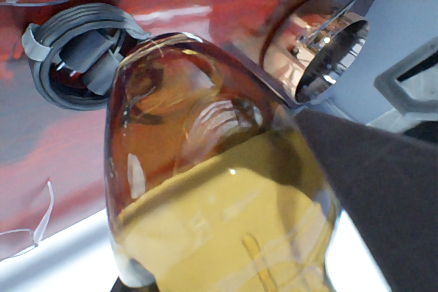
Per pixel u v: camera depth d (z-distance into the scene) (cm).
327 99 103.0
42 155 42.0
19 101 33.9
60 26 27.5
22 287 51.3
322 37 51.2
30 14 28.2
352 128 5.3
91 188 56.0
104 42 31.3
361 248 67.5
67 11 29.1
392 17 76.9
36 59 27.0
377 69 84.9
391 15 77.0
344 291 59.8
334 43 71.0
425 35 71.4
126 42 37.8
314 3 55.9
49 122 38.7
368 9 81.2
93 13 28.9
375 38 82.6
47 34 27.8
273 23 56.1
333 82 70.4
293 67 54.7
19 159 39.8
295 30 54.5
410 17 73.1
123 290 8.6
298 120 7.4
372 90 88.3
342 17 52.6
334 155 5.1
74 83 37.0
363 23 59.6
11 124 35.3
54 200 51.3
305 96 68.8
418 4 70.7
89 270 55.5
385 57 81.8
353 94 94.5
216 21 45.7
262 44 58.8
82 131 43.8
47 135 40.1
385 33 79.8
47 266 54.7
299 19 54.8
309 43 51.3
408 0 72.3
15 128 36.0
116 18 30.3
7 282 51.4
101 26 29.4
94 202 60.3
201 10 42.1
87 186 54.7
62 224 58.5
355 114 96.1
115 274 55.7
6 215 46.0
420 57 6.2
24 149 39.2
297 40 53.9
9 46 29.0
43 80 29.4
